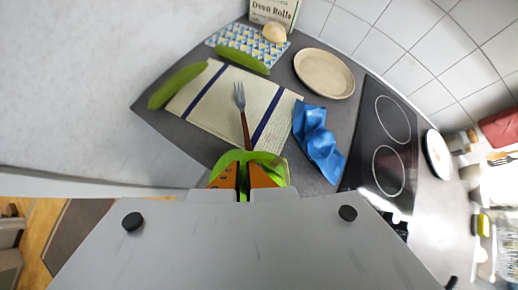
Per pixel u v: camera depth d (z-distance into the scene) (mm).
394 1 225
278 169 141
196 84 321
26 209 639
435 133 374
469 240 254
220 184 69
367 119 345
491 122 192
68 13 88
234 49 329
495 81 157
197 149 274
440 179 324
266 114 313
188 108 298
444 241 250
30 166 110
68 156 179
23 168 99
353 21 337
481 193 266
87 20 117
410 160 321
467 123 292
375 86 402
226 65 351
